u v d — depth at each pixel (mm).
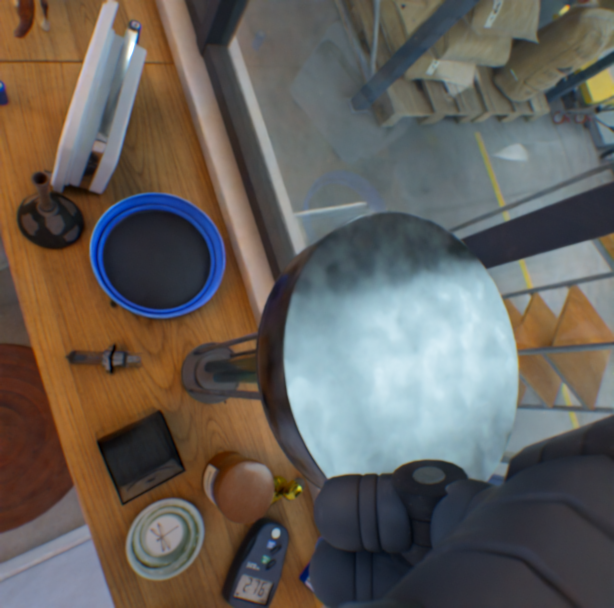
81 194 556
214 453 576
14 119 533
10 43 547
